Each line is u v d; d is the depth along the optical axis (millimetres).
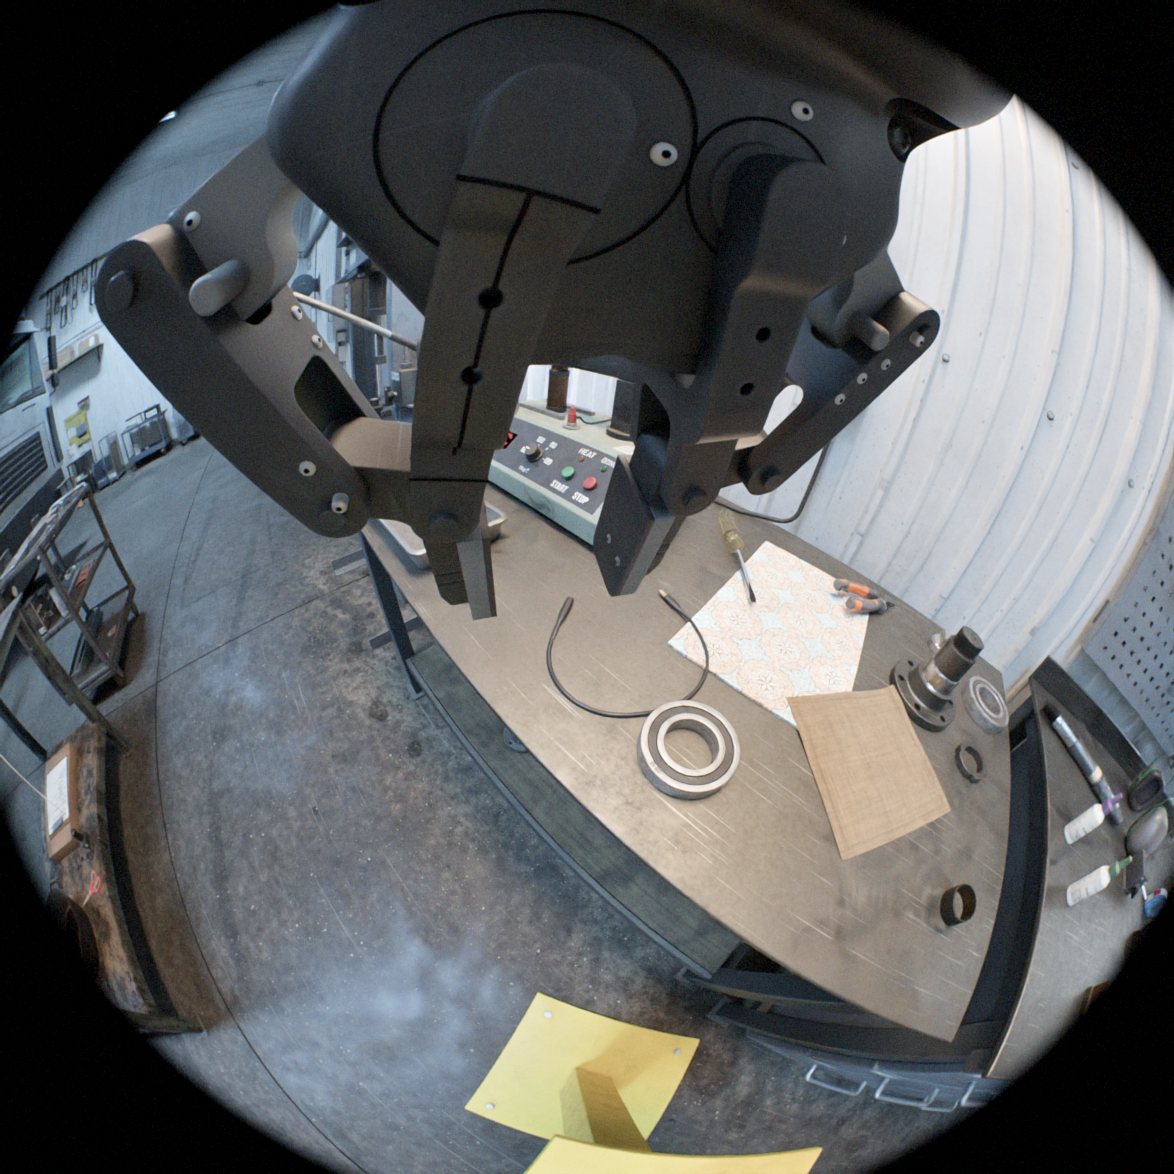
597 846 783
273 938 471
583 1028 509
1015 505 407
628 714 366
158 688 893
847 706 395
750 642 468
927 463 520
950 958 136
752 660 443
